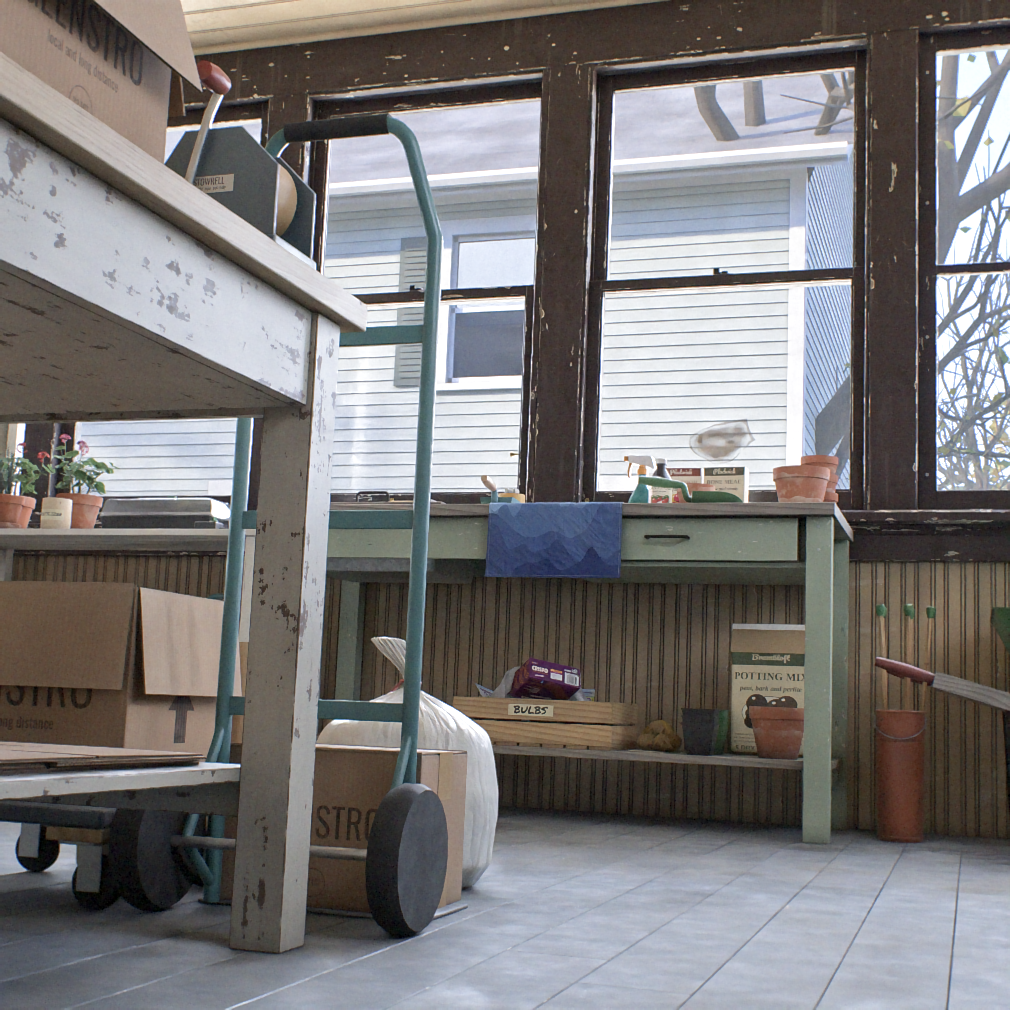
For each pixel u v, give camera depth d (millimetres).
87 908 2022
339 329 1893
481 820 2366
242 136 1781
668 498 4173
